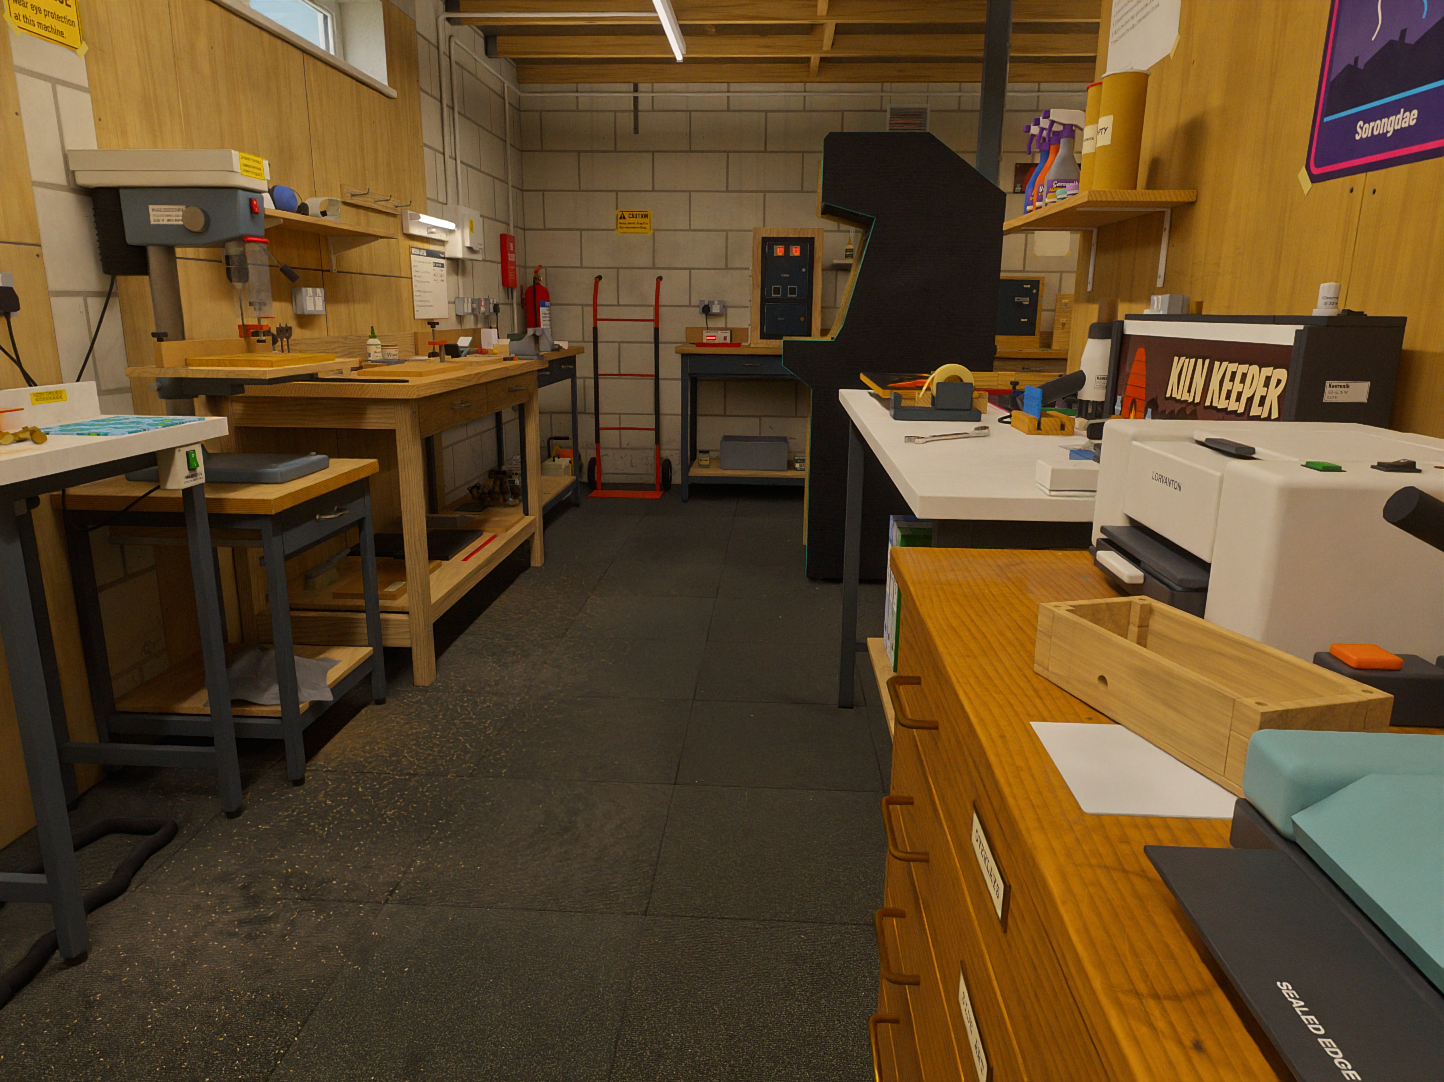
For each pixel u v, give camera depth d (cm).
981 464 130.7
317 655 255.3
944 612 82.1
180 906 176.8
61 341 207.1
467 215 441.0
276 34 290.1
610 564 416.6
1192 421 95.9
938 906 78.8
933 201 351.8
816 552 386.6
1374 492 63.2
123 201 210.5
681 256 575.3
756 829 205.2
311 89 313.5
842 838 202.1
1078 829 47.8
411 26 396.1
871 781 226.7
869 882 186.6
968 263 356.4
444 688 279.1
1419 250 112.4
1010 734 58.5
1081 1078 42.5
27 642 147.9
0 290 183.2
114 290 223.3
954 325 362.0
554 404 601.4
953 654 72.1
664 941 168.5
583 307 585.9
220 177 206.1
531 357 378.4
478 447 498.5
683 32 482.2
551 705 268.0
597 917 175.0
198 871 187.8
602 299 584.0
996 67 395.7
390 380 257.4
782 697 275.3
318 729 251.2
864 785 224.8
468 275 476.0
